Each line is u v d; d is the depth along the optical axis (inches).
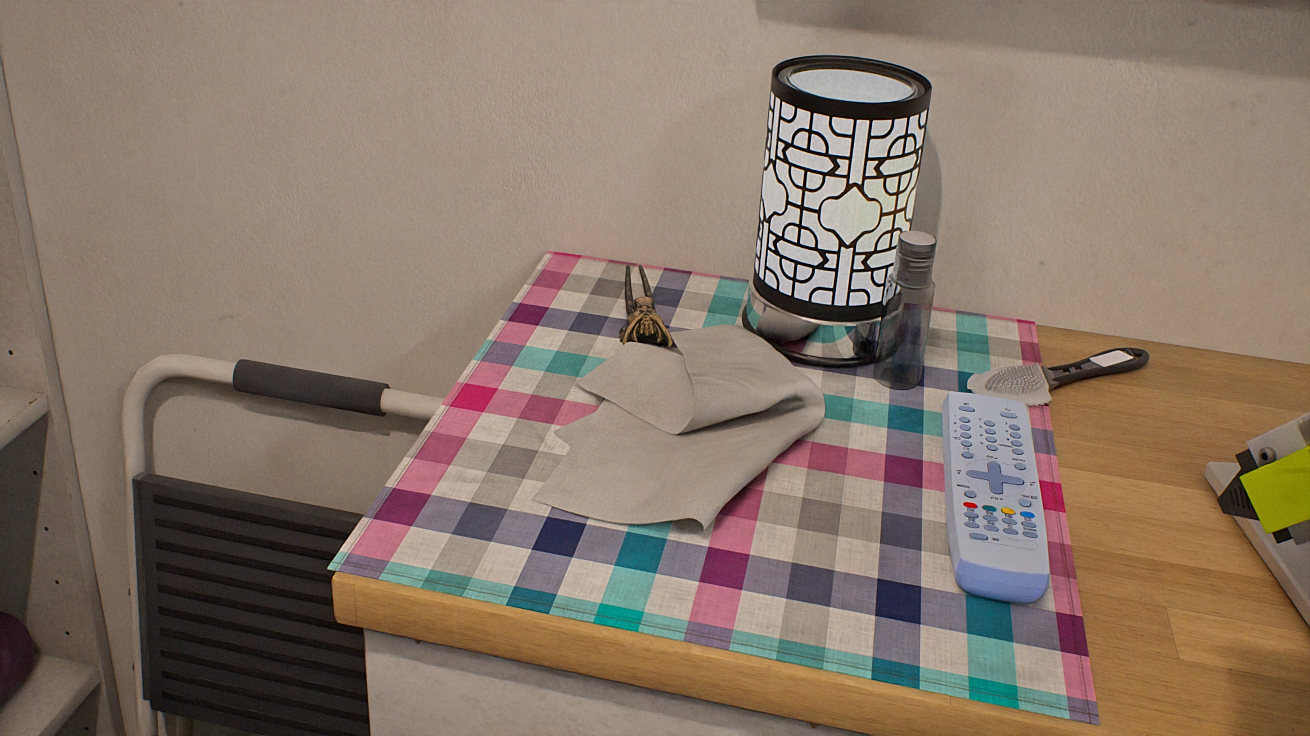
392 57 39.26
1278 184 34.67
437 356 43.63
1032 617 25.66
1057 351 36.31
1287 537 18.44
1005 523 26.92
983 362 35.40
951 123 36.06
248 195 42.65
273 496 48.14
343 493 47.26
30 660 52.05
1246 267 35.84
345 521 44.41
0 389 47.60
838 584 26.28
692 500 27.55
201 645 47.34
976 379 33.99
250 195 42.63
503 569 26.16
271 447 47.13
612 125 38.51
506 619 25.02
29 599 52.72
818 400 31.83
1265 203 34.97
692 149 38.23
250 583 45.96
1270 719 23.45
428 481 28.85
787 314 34.46
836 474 29.97
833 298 33.86
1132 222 36.05
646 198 39.27
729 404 30.80
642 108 38.05
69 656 53.66
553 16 37.48
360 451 46.21
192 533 45.99
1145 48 33.98
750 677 24.19
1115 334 37.58
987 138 36.00
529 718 26.72
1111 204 35.97
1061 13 34.11
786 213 33.61
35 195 44.74
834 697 23.92
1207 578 27.17
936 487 29.69
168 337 46.05
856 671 23.98
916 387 33.92
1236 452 31.85
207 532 45.76
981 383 33.81
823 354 34.50
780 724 25.17
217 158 42.31
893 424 32.15
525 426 31.17
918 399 33.35
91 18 41.17
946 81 35.59
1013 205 36.65
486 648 25.47
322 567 45.13
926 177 36.90
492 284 41.89
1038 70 34.88
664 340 35.21
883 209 32.97
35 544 51.22
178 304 45.30
